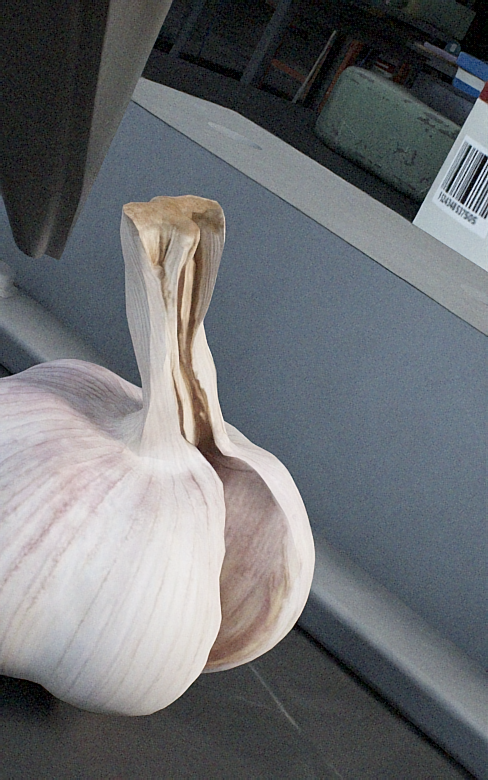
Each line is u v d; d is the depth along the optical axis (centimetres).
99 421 22.5
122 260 36.6
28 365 34.8
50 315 37.5
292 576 23.6
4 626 21.0
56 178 9.1
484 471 30.6
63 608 21.0
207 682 26.2
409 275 32.9
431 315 31.6
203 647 21.4
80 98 8.0
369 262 32.6
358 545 32.0
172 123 36.6
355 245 33.1
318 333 33.2
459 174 51.1
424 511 31.2
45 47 7.5
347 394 32.6
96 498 21.3
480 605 30.3
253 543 23.5
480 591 30.3
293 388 33.4
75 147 8.7
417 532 31.3
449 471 31.0
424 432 31.4
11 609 20.9
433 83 100.4
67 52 7.5
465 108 98.5
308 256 33.5
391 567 31.5
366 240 34.4
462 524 30.7
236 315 34.5
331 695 28.0
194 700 25.4
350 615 29.5
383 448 32.0
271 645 24.1
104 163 37.3
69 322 37.4
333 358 32.9
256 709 26.1
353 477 32.3
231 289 34.6
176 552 21.2
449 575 30.8
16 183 9.3
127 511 21.3
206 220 21.2
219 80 109.8
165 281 21.1
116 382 23.5
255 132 42.1
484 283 36.9
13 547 20.9
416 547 31.3
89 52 7.5
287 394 33.5
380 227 37.1
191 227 20.9
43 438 21.8
